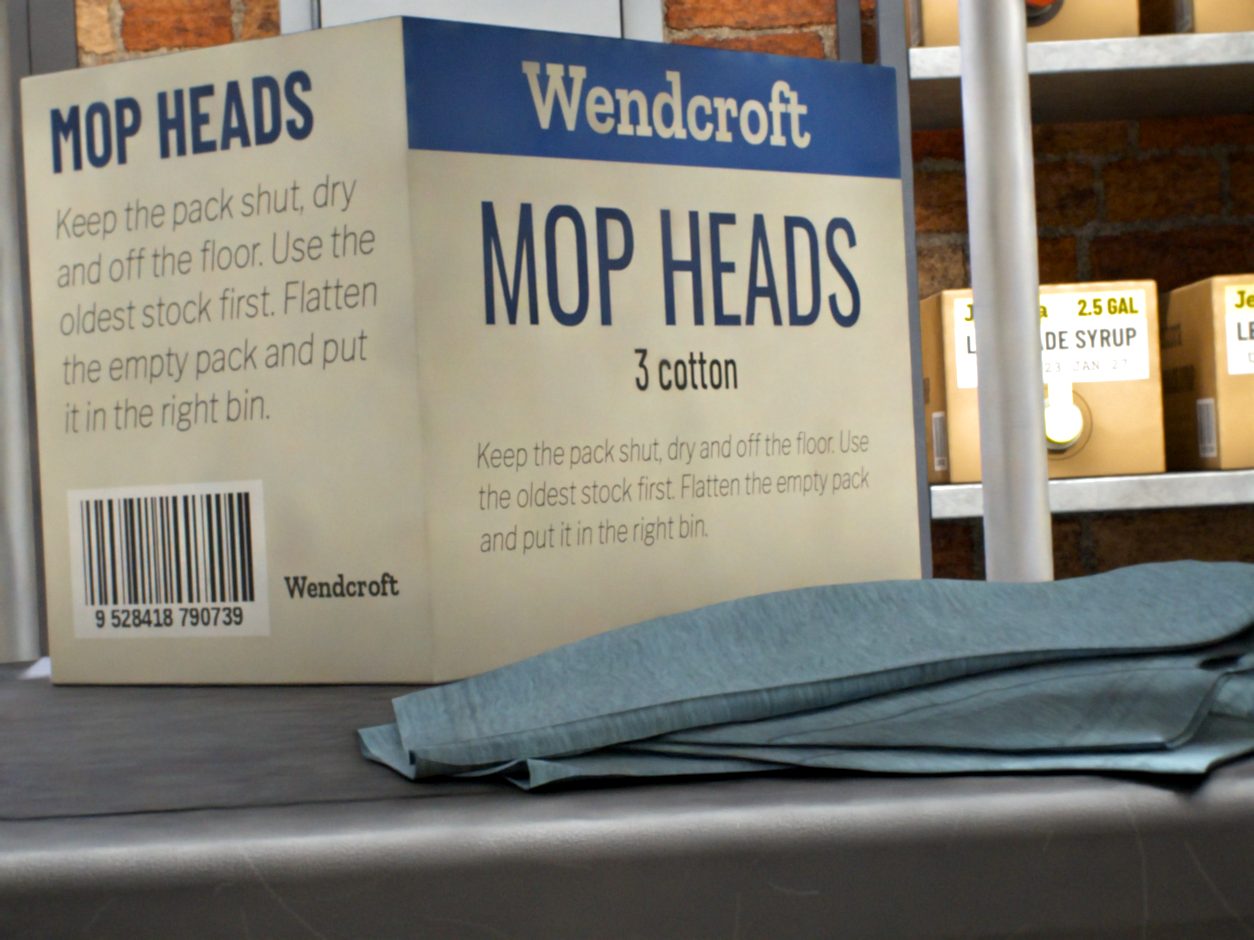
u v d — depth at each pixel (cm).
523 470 108.7
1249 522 375.5
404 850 63.1
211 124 110.3
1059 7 326.3
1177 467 350.4
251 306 109.5
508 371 108.3
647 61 114.2
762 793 64.7
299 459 108.4
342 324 107.1
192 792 70.9
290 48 108.1
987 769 65.7
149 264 112.3
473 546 106.7
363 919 62.9
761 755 68.3
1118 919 63.9
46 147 115.2
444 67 106.5
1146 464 326.7
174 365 111.7
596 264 111.8
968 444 326.2
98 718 97.4
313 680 108.4
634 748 71.0
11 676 124.9
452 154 106.7
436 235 106.0
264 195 109.0
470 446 106.8
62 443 115.1
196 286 111.0
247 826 63.7
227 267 110.1
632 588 112.6
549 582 109.4
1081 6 326.3
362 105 106.3
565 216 110.7
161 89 111.7
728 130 117.4
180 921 62.7
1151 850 63.9
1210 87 341.2
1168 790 64.3
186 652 111.8
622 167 113.0
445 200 106.3
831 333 121.6
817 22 375.3
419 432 105.3
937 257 375.4
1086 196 375.4
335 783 71.3
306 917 62.8
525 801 65.5
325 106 107.2
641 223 113.6
